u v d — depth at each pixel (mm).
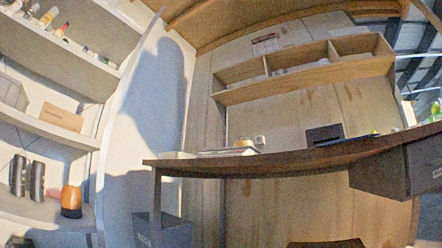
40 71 364
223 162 395
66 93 587
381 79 688
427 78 2642
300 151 300
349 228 580
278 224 846
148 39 1256
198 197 1251
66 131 354
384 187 239
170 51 1538
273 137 1074
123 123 988
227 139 1253
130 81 1073
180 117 1568
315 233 693
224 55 1658
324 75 820
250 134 1182
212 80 1220
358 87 800
